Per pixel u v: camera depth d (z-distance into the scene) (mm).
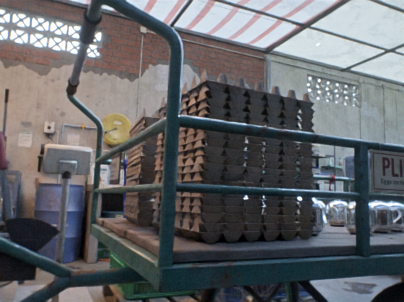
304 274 688
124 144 928
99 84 4404
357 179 791
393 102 6681
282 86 5610
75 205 3698
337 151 5949
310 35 4979
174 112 610
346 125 6103
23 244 907
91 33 782
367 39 5071
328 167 5723
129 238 906
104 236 1089
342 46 5294
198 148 757
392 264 791
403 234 1123
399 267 800
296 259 695
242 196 1103
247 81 5339
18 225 909
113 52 4519
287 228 806
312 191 725
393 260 794
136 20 641
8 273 887
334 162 5366
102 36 4518
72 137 4198
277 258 695
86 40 819
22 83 4039
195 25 4814
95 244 3654
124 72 4554
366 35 4938
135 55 4638
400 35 4914
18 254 878
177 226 805
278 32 4916
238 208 748
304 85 5804
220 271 614
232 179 752
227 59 5228
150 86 4683
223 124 650
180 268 585
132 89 4575
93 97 4356
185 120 618
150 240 739
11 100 3973
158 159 961
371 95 6449
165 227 582
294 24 4696
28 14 4180
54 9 4276
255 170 779
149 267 636
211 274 607
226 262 635
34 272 911
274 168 809
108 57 4485
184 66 4925
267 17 4574
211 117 741
